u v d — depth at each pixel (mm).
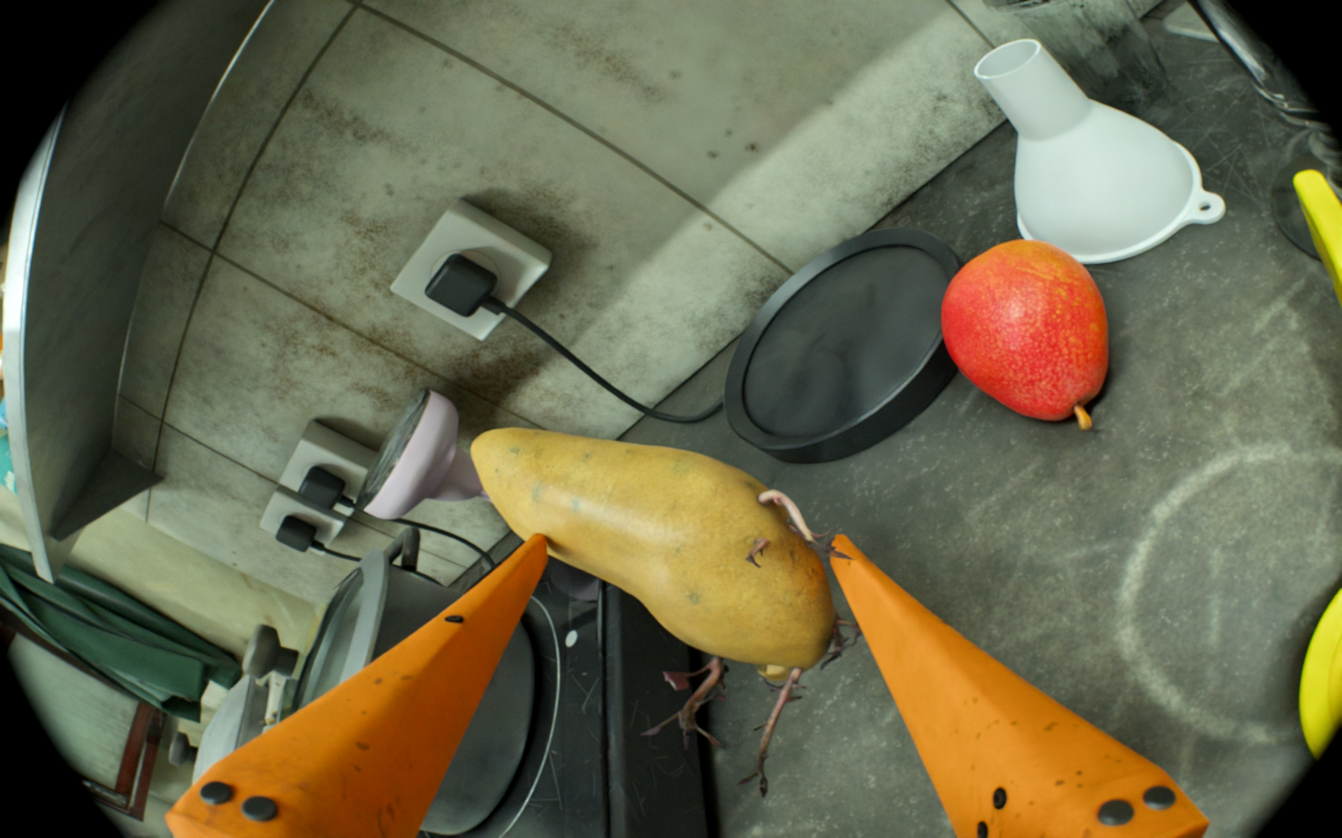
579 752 258
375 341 476
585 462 173
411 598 304
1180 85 250
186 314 428
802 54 344
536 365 508
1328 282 151
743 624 154
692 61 346
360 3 283
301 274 423
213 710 1138
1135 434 210
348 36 299
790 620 155
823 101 370
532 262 410
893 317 344
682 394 524
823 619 161
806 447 336
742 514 159
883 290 364
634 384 529
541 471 174
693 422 479
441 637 98
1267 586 137
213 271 406
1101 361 210
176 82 240
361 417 529
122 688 683
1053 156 244
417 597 308
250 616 790
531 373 513
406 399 520
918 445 302
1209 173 219
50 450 344
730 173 406
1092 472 218
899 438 315
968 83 356
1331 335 146
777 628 155
